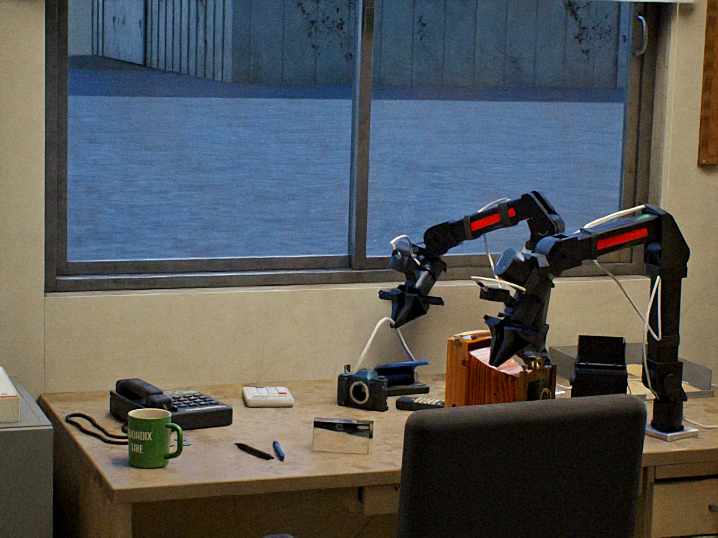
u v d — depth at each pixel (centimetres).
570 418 283.9
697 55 423.8
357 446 338.8
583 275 429.5
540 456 282.9
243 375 397.0
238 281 399.5
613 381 366.7
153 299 387.0
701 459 352.4
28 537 338.5
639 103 428.3
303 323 400.0
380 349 407.5
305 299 399.2
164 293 389.4
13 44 368.1
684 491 354.8
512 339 343.1
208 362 393.7
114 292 387.7
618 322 427.9
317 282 406.1
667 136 424.5
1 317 376.2
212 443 343.8
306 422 362.8
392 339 408.1
